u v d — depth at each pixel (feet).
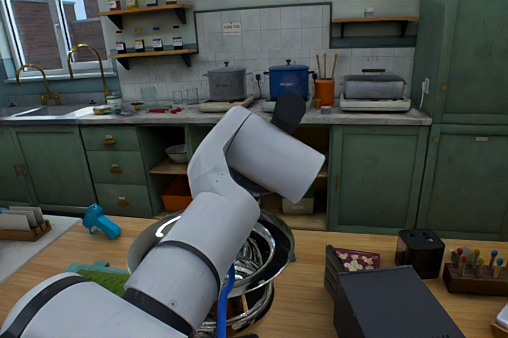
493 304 2.239
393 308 1.747
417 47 7.371
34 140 8.395
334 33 7.837
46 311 0.676
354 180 7.034
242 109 1.242
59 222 3.755
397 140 6.524
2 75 10.213
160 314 0.809
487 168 6.356
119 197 8.488
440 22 5.747
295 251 2.959
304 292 2.482
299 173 1.187
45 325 0.658
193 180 1.105
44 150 8.450
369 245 2.978
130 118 7.471
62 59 9.972
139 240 1.743
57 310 0.681
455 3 5.392
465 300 2.295
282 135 1.227
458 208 6.791
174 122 7.284
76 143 8.111
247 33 8.219
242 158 1.215
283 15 7.886
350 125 6.578
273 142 1.198
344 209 7.342
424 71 6.773
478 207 6.693
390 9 7.387
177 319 0.828
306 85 7.301
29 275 2.780
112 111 7.944
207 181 1.048
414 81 7.615
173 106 8.433
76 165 8.414
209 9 8.200
